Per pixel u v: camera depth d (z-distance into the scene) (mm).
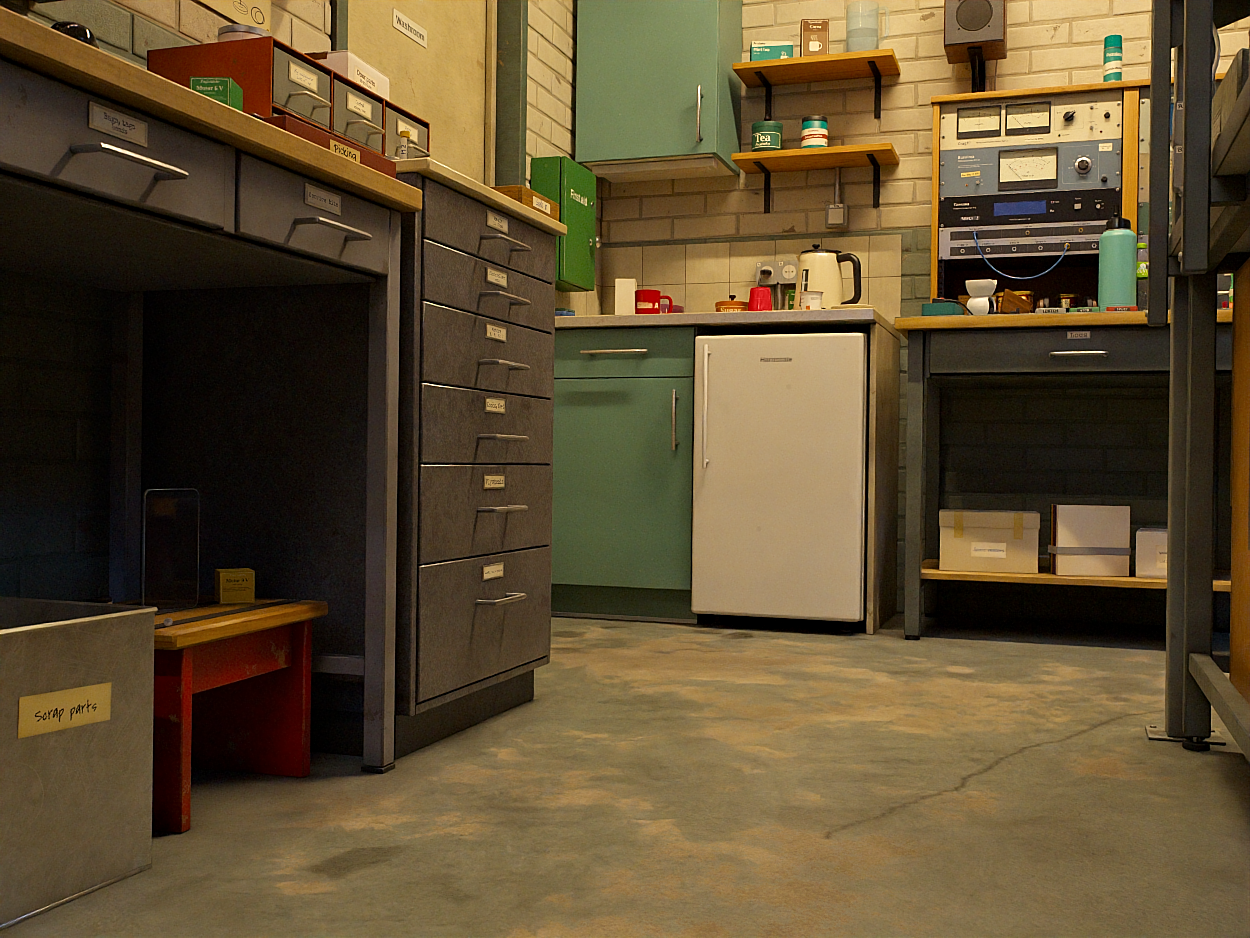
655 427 3512
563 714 2245
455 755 1922
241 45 1983
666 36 3787
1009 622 3659
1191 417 2024
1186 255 1495
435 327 1920
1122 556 3227
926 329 3236
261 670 1702
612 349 3554
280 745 1783
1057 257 3477
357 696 1897
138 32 2071
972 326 3170
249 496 1962
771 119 3993
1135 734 2140
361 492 1896
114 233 1441
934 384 3752
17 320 1839
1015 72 3748
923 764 1904
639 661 2853
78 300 1951
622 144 3832
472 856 1434
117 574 1958
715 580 3427
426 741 1981
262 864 1396
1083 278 3644
